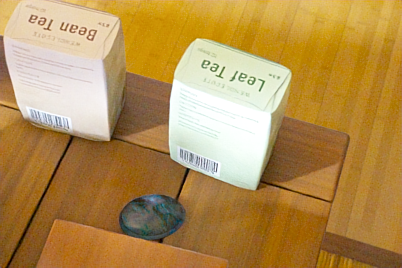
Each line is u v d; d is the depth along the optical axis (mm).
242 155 475
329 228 1312
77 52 452
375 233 1310
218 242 486
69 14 467
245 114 442
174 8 1553
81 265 412
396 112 1441
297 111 1434
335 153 524
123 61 495
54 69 466
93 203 498
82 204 497
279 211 499
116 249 418
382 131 1418
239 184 505
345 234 1307
